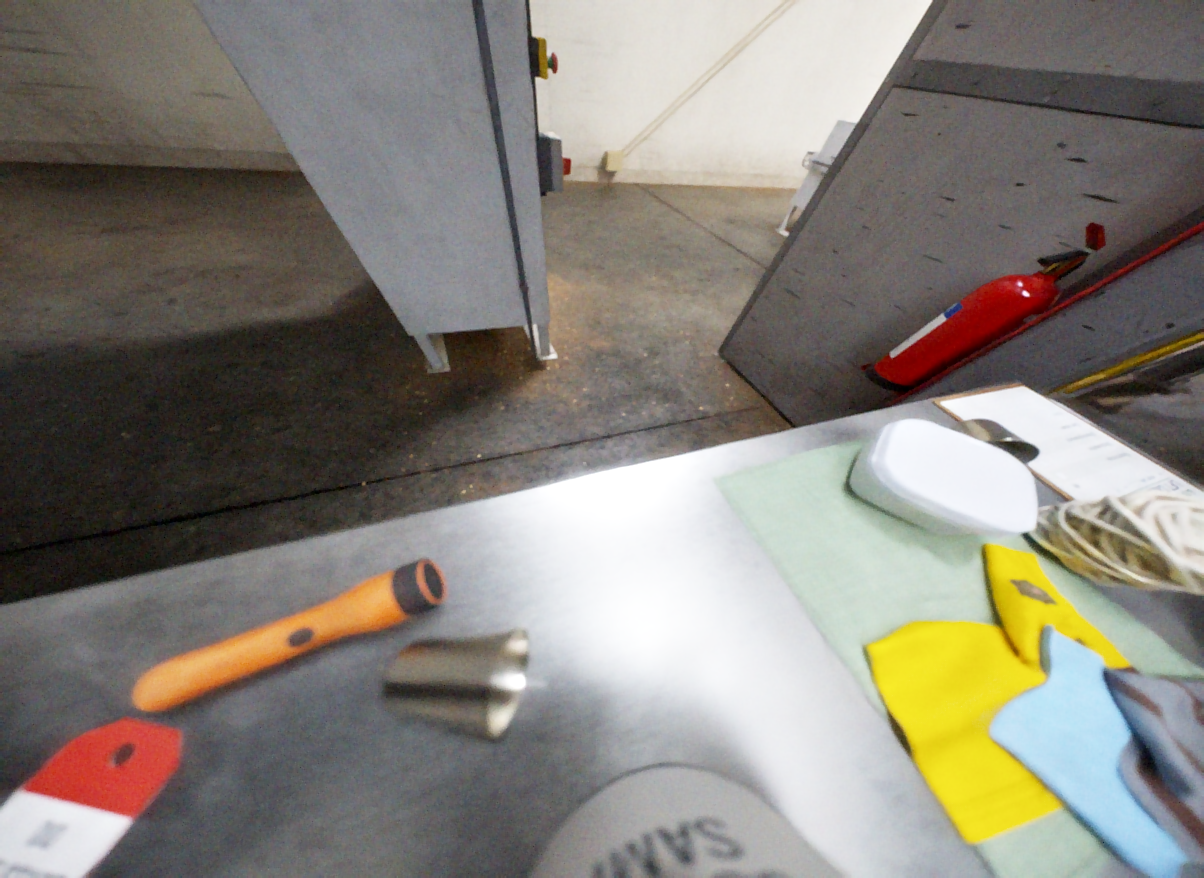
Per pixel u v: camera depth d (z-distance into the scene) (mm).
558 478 1254
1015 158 721
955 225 839
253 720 210
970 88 744
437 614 258
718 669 253
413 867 180
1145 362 1708
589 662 248
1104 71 600
